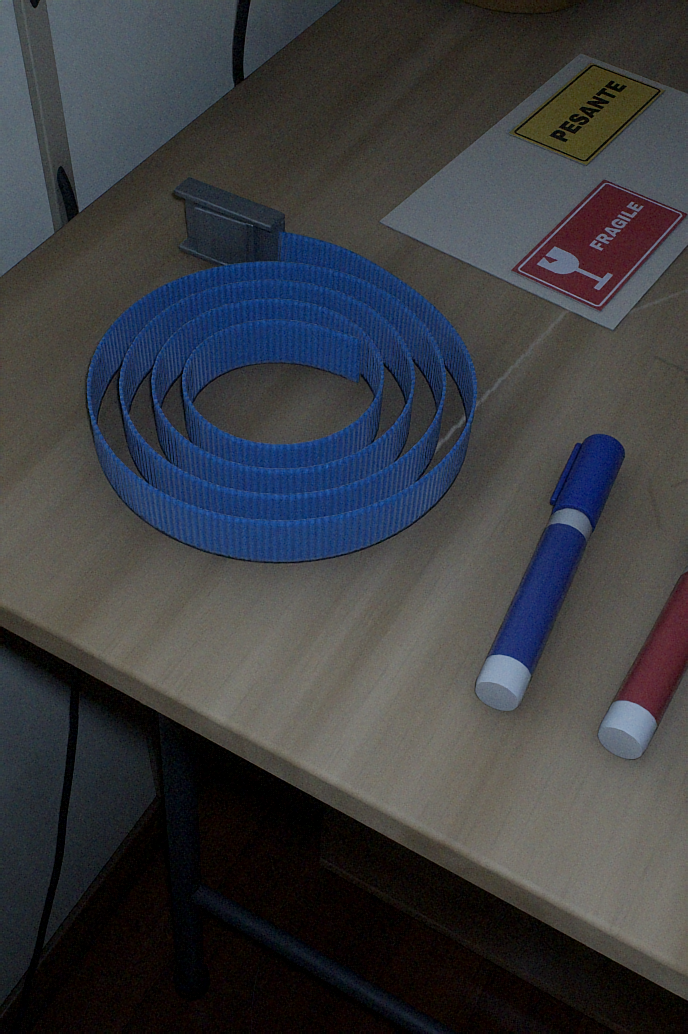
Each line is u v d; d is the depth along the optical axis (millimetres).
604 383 538
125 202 611
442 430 514
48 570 457
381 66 709
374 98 686
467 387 513
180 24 652
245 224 553
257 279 550
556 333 559
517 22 751
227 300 538
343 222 608
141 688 433
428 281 580
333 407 521
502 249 597
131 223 600
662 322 567
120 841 1096
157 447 501
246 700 423
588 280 582
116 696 951
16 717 814
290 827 1204
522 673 417
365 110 677
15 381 523
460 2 764
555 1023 1090
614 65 721
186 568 460
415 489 461
